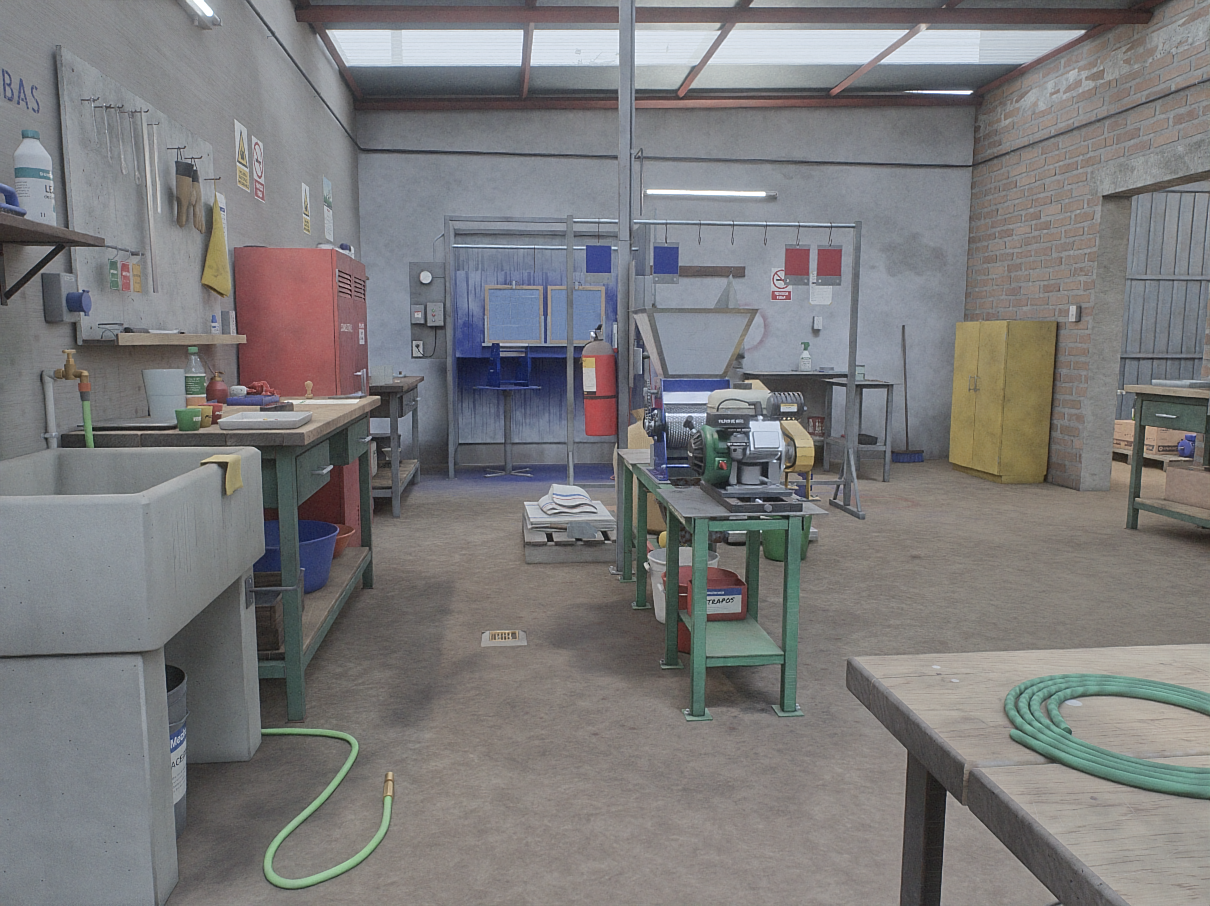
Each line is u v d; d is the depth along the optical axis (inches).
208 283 141.24
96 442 97.13
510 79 290.23
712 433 109.76
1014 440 282.00
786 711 108.43
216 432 98.79
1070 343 273.46
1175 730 27.79
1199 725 28.16
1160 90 234.82
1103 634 138.51
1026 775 24.87
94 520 65.25
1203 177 229.08
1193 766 25.44
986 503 249.34
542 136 310.27
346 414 126.29
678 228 319.78
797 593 106.60
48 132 96.39
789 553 105.82
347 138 284.38
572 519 188.75
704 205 319.78
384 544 196.89
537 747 99.46
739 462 113.70
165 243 126.39
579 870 76.48
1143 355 351.39
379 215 307.49
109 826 68.71
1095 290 261.93
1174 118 230.04
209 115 149.78
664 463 130.72
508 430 297.52
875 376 335.40
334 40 246.97
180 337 120.86
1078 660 33.84
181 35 137.02
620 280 166.28
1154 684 30.69
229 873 75.85
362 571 151.46
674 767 94.94
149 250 120.63
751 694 114.54
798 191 322.99
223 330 154.41
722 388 133.76
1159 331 351.83
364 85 291.12
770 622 143.72
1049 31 260.89
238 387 146.53
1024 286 297.00
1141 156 242.25
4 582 65.10
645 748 99.32
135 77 119.55
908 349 335.50
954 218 330.94
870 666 33.13
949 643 134.11
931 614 148.25
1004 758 25.89
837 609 150.79
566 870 76.48
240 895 72.87
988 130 317.80
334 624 141.83
